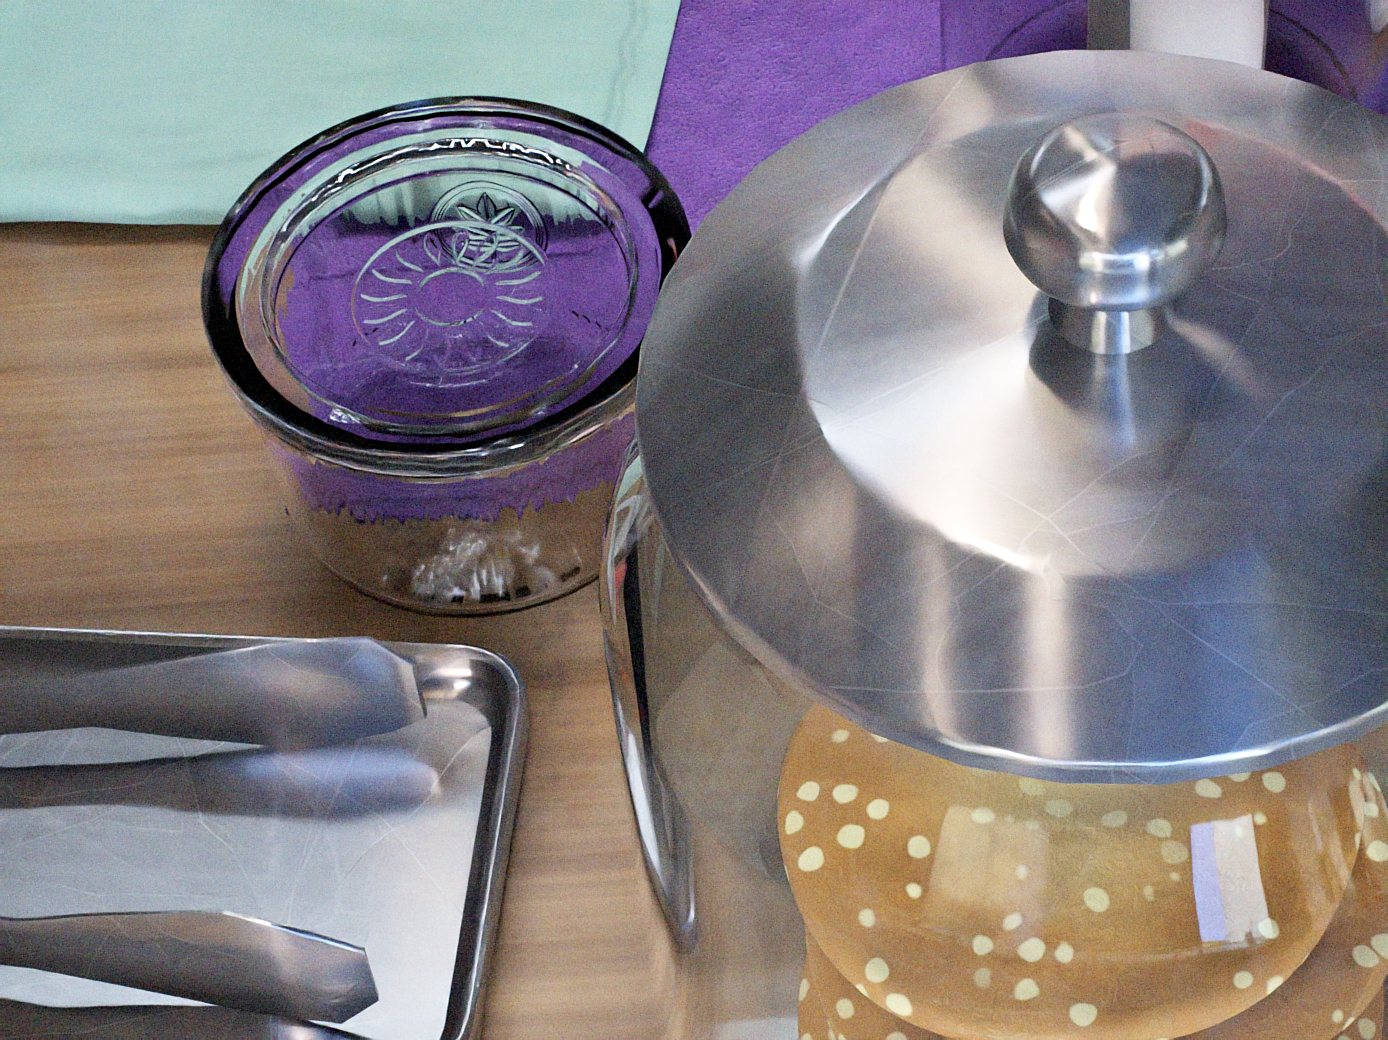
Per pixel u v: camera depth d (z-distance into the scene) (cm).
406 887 62.3
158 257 72.6
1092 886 53.3
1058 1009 52.4
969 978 52.7
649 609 66.2
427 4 75.8
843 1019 55.1
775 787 63.5
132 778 64.1
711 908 62.0
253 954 59.2
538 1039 60.6
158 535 68.0
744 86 74.3
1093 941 52.9
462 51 74.9
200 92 74.8
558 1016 60.8
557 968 61.4
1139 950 52.8
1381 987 57.6
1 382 70.7
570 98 73.8
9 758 64.6
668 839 62.9
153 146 73.9
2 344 71.3
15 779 64.3
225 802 63.7
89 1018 61.0
